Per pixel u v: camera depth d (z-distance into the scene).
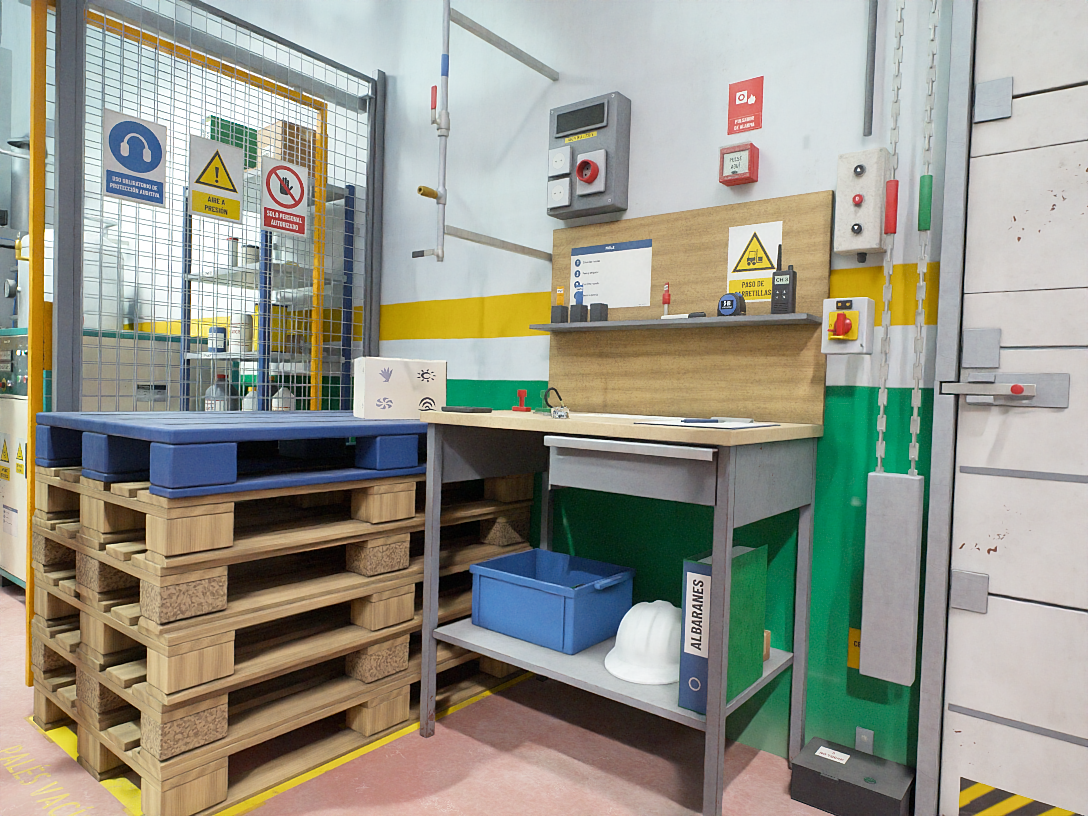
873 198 1.698
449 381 2.692
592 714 2.132
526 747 1.924
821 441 1.846
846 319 1.649
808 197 1.844
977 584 1.570
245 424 1.689
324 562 2.152
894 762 1.728
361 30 3.009
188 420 1.779
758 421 1.930
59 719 1.950
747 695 1.611
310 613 2.135
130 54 4.415
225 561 1.589
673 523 2.111
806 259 1.848
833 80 1.823
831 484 1.831
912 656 1.591
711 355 2.012
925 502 1.697
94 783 1.691
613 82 2.234
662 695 1.575
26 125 5.599
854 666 1.797
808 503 1.797
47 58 5.307
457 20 2.004
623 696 1.573
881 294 1.755
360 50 3.013
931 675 1.610
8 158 5.820
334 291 3.133
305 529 1.792
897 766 1.709
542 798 1.686
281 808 1.615
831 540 1.832
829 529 1.834
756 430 1.483
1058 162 1.483
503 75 2.517
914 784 1.699
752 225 1.936
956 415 1.619
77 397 2.087
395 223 2.879
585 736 1.995
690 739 1.996
